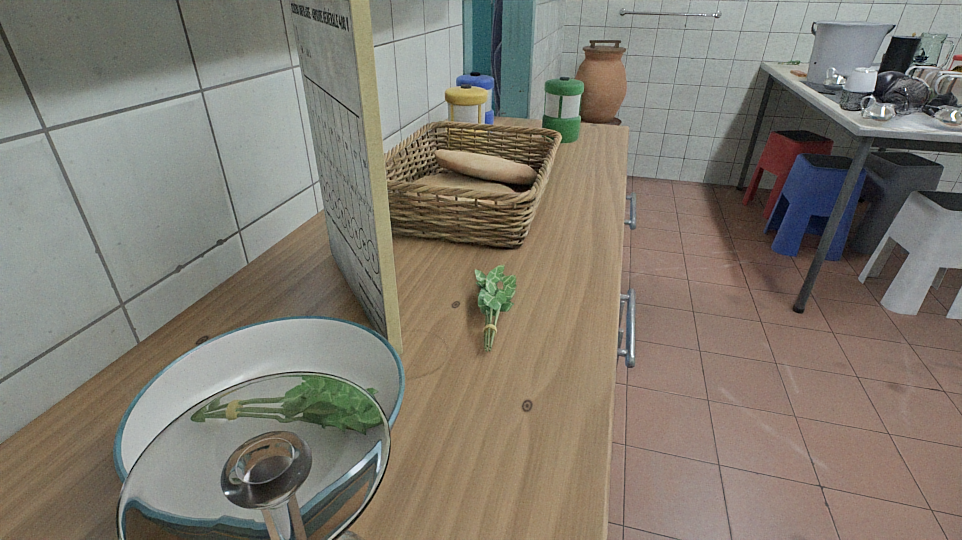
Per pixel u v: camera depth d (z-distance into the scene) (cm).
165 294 46.9
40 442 35.1
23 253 34.9
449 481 32.8
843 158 233.4
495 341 45.4
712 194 307.8
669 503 125.9
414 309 49.6
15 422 36.0
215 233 51.9
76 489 32.0
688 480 131.8
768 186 316.2
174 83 44.7
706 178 323.5
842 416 151.9
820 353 177.5
